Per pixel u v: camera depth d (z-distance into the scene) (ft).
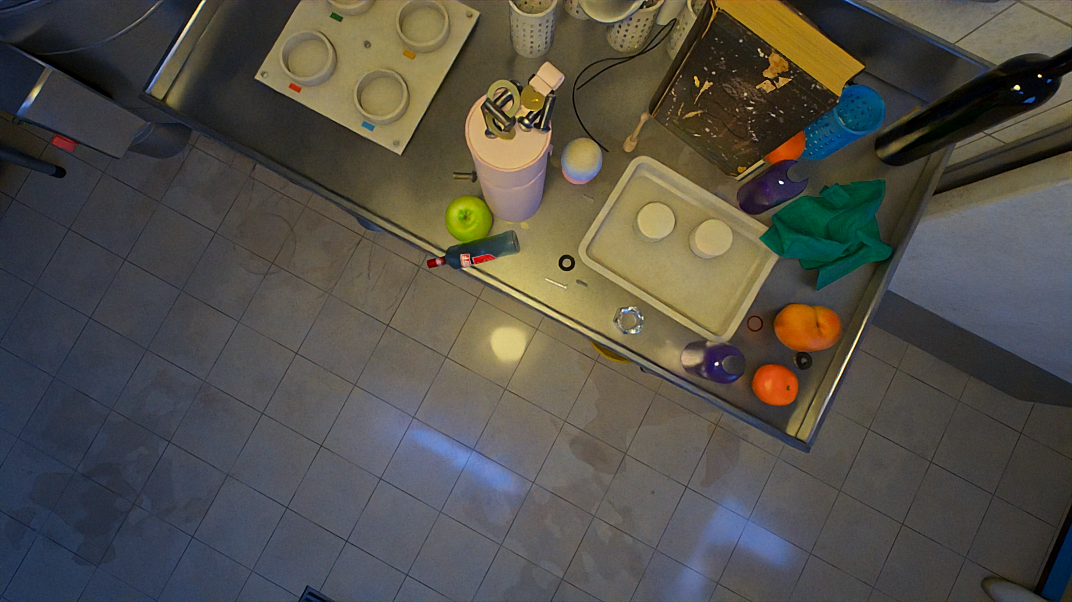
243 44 2.475
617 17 2.053
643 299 2.290
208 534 4.888
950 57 2.160
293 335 5.043
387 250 5.111
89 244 5.119
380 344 5.035
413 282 5.085
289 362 5.021
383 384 5.003
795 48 1.609
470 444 4.955
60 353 5.030
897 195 2.411
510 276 2.381
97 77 2.915
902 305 4.223
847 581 4.848
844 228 2.281
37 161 4.879
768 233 2.294
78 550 4.876
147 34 2.762
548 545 4.877
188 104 2.450
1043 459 4.939
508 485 4.923
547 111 1.531
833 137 2.187
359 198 2.412
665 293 2.364
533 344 5.033
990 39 2.053
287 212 5.142
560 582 4.849
